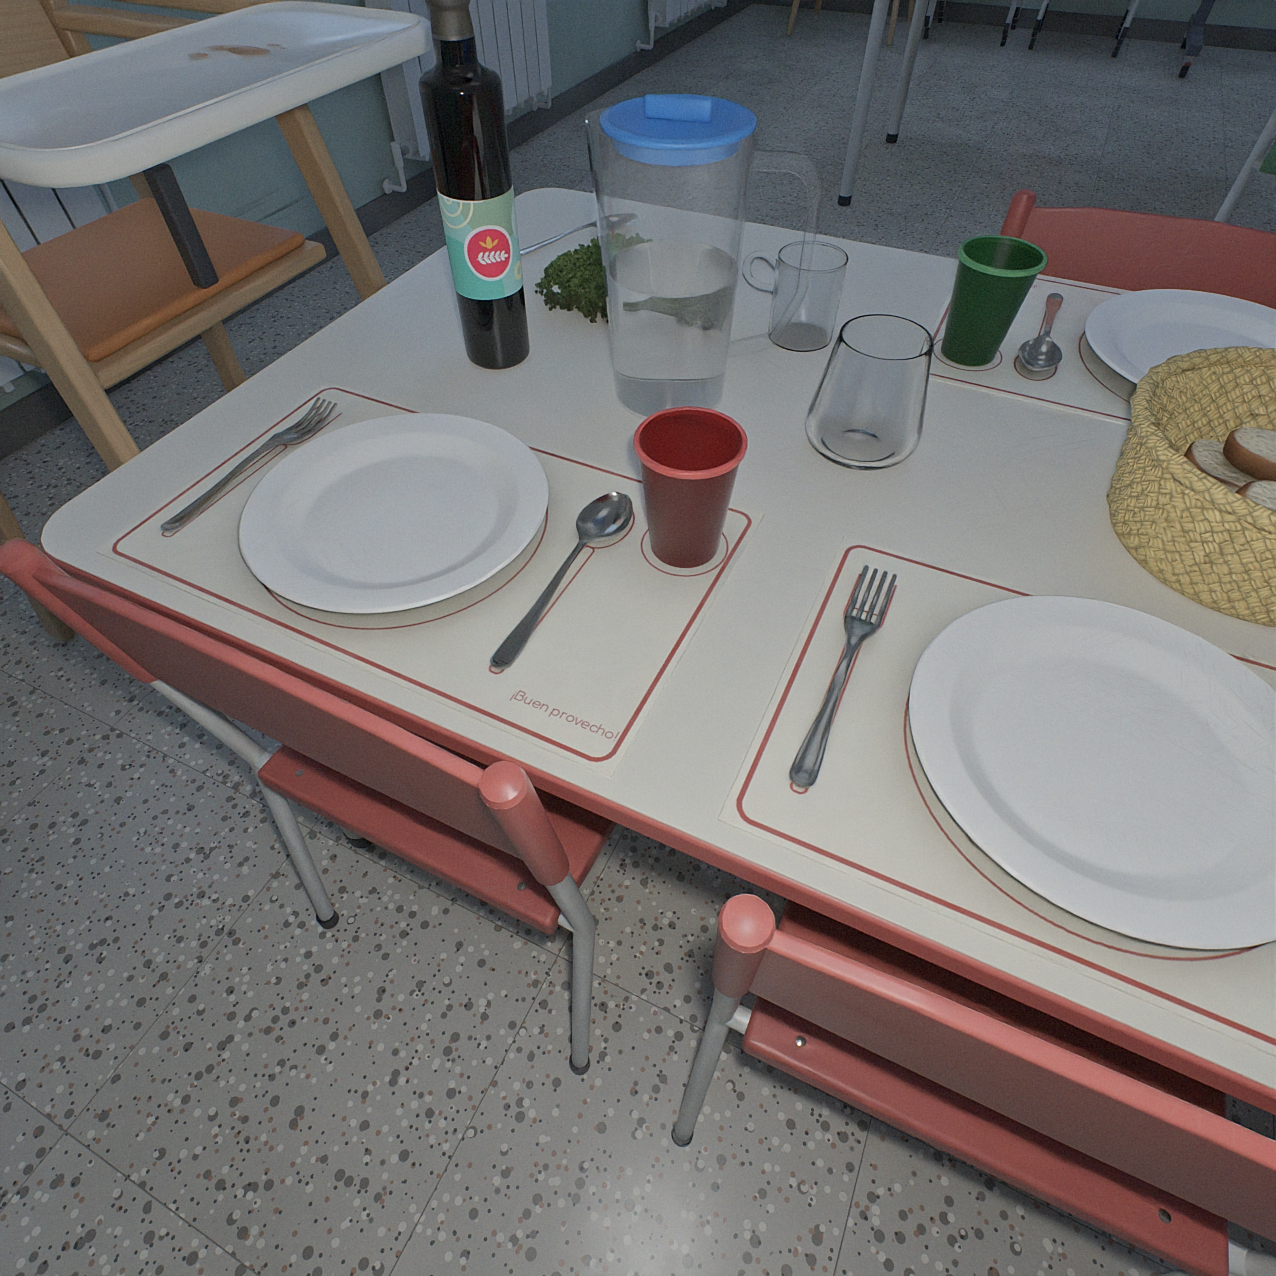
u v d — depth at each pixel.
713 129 0.518
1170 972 0.368
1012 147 2.779
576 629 0.513
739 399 0.693
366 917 0.981
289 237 0.960
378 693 0.482
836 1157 0.811
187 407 1.737
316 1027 0.897
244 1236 0.772
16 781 1.114
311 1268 0.756
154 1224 0.779
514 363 0.724
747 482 0.616
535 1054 0.877
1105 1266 0.751
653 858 1.029
